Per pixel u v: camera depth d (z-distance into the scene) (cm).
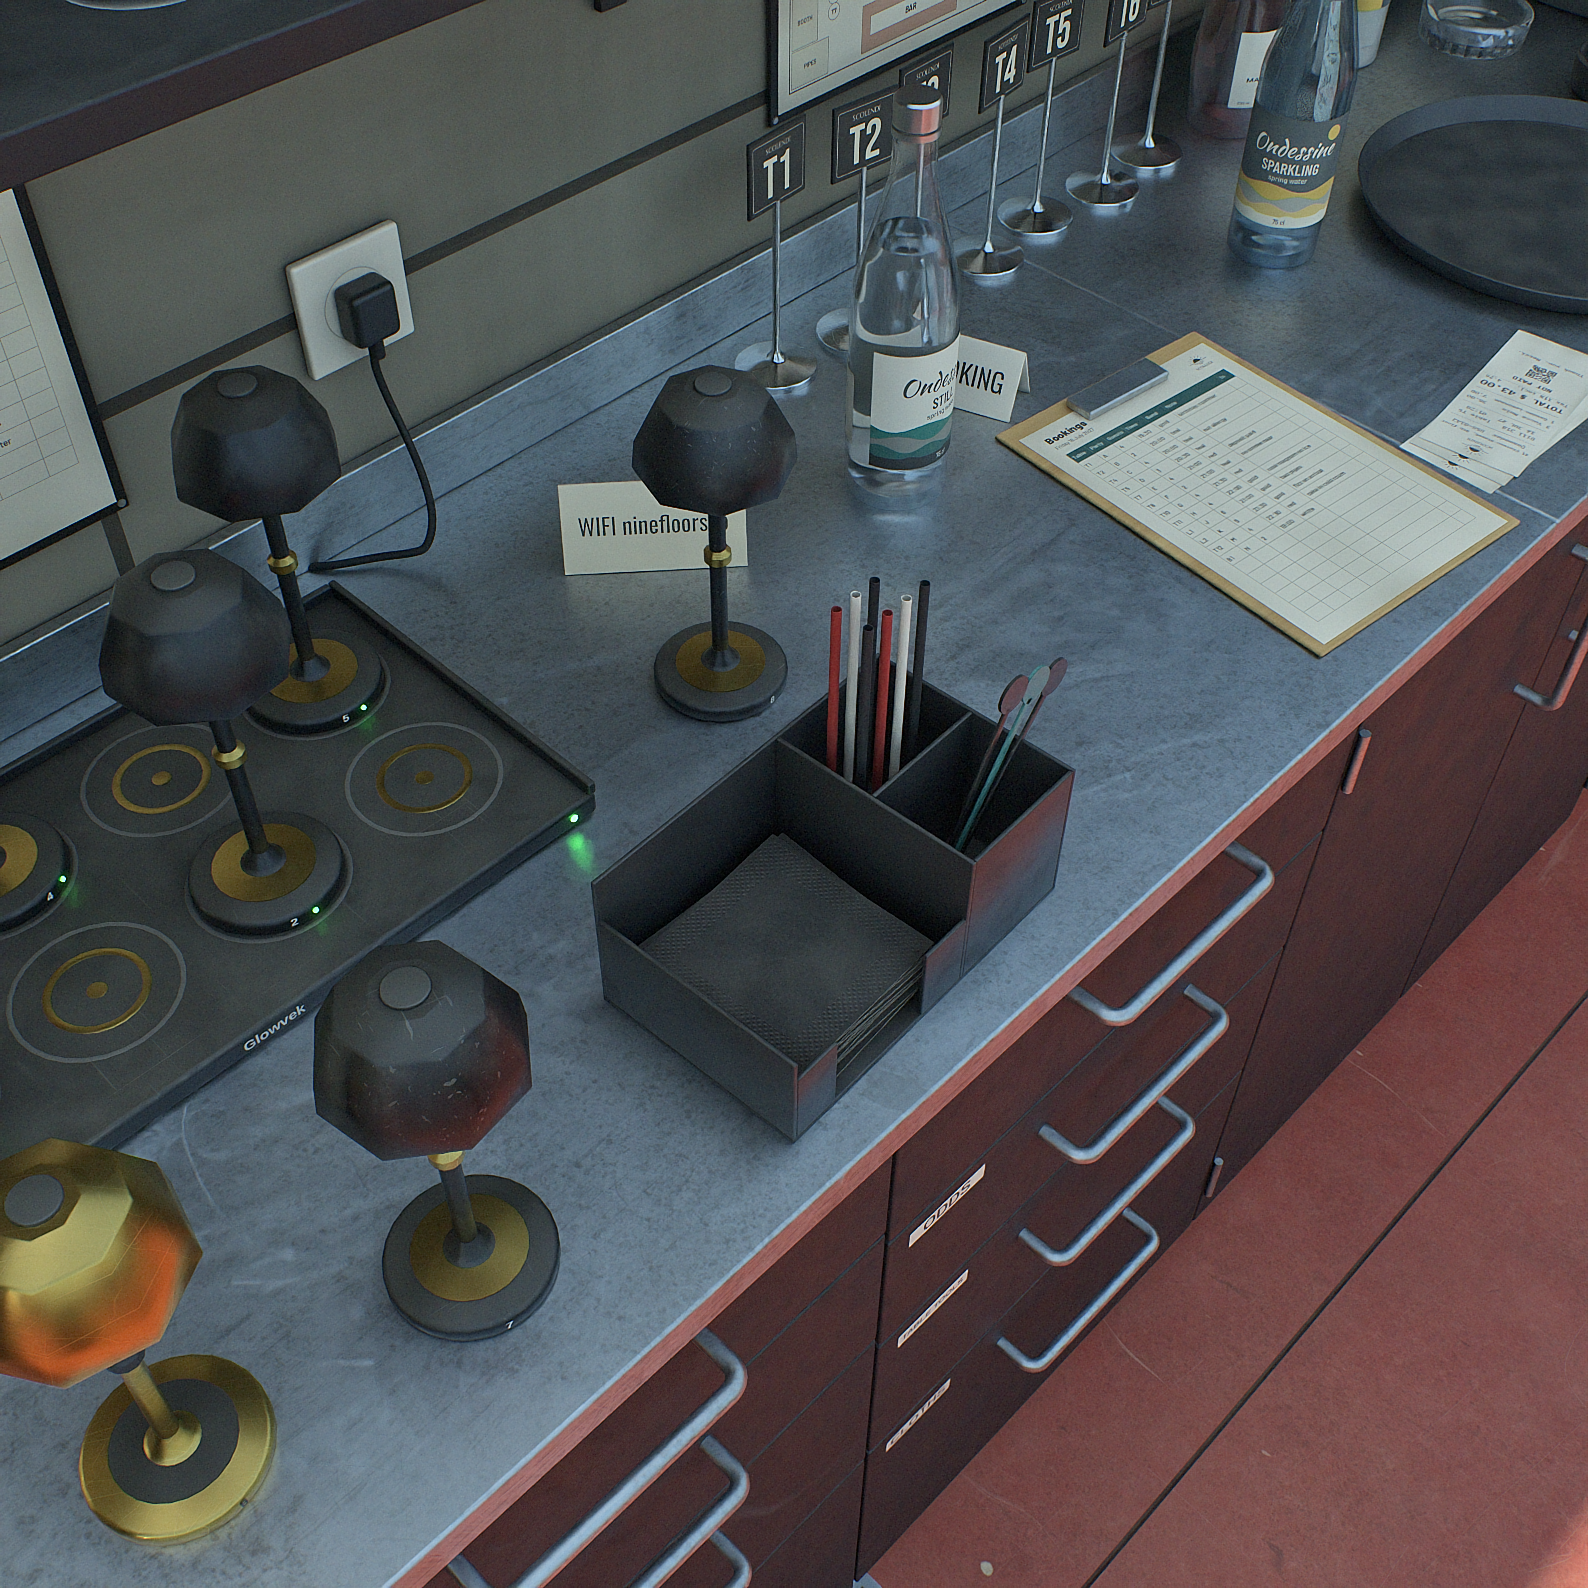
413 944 78.2
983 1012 103.6
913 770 102.8
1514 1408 183.6
